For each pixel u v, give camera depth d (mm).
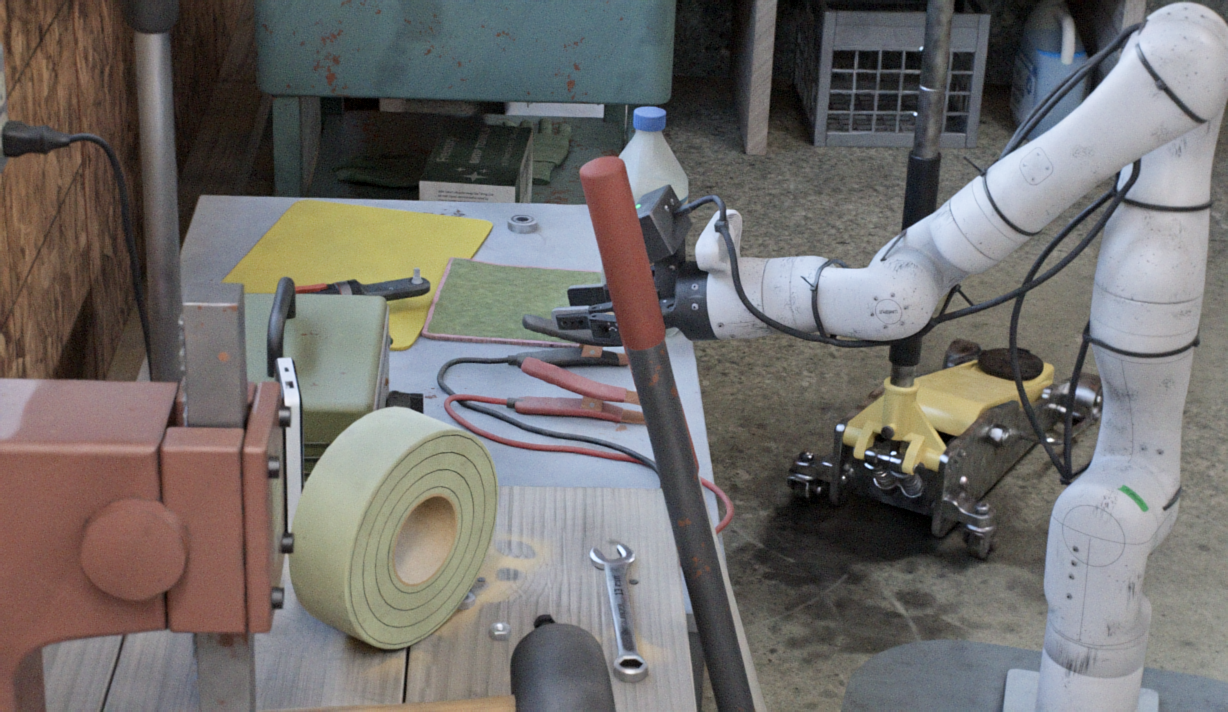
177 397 1111
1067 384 3579
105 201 2899
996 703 2374
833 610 3094
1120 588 2099
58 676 1492
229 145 3691
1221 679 2985
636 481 2176
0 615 1098
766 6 4509
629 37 2963
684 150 4650
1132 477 2101
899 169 4602
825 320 2100
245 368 1096
